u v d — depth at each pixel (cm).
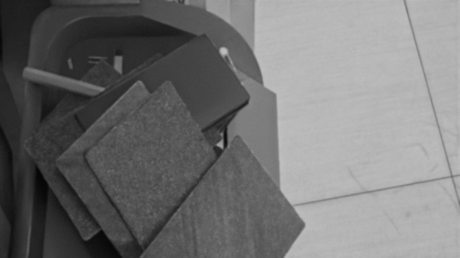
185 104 92.1
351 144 144.6
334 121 146.5
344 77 150.1
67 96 96.1
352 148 144.3
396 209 139.4
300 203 140.3
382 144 144.4
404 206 139.6
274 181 92.7
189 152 89.3
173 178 88.1
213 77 94.2
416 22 154.4
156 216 86.8
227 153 90.6
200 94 92.9
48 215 92.4
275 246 91.3
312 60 151.7
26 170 92.1
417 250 136.4
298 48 152.8
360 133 145.4
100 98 91.2
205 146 90.1
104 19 100.4
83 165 85.3
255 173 91.8
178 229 86.4
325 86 149.4
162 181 87.7
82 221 86.1
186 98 92.5
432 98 147.8
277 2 157.1
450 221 138.3
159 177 87.6
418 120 146.1
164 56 100.5
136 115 87.4
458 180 141.3
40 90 96.2
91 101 91.0
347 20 155.0
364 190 141.0
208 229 88.0
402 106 147.3
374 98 148.1
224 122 94.6
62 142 89.9
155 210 86.9
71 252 90.6
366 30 154.0
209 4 142.6
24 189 91.2
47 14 100.5
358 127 145.9
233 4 120.2
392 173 142.1
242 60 102.2
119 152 86.2
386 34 153.5
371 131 145.5
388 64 150.9
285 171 142.8
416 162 142.8
